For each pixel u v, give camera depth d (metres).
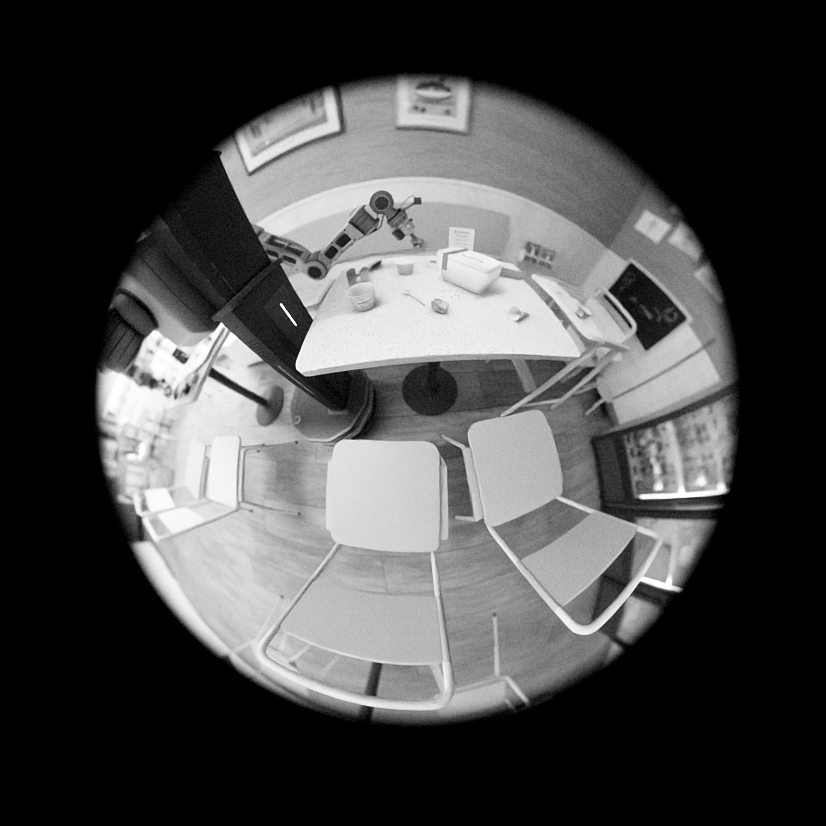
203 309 0.119
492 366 1.172
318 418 0.734
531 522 0.703
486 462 0.462
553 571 0.147
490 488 0.427
